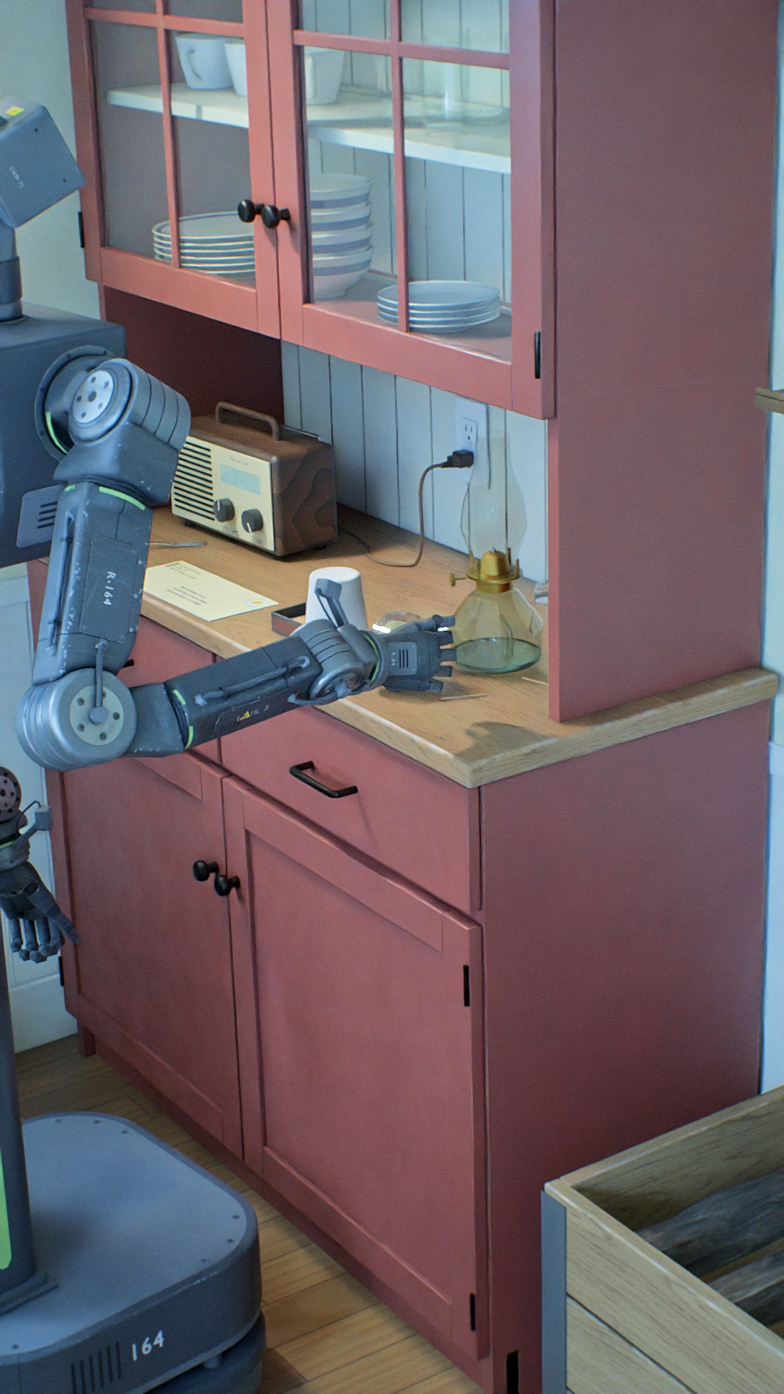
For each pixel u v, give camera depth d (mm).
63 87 3299
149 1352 2668
